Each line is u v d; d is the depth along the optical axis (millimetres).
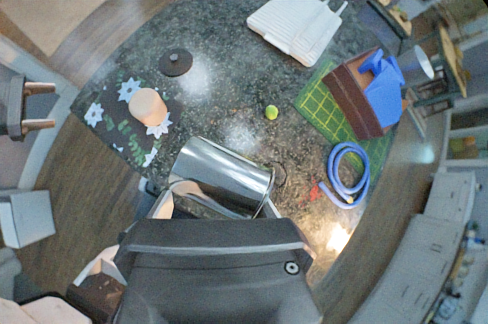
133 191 1233
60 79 817
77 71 1086
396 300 1305
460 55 983
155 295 51
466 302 667
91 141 1152
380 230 1708
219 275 65
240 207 138
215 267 68
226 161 140
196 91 434
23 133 148
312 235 500
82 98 369
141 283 55
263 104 467
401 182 1782
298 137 487
